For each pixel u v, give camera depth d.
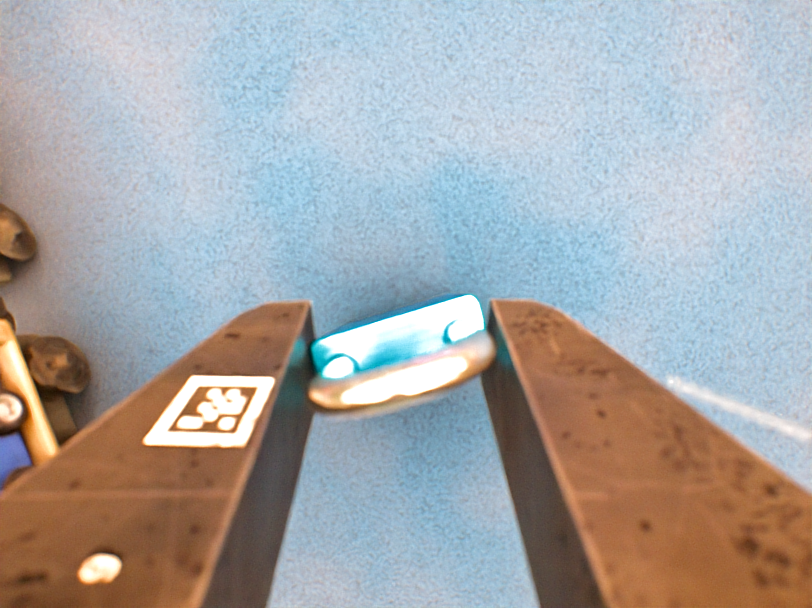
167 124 0.132
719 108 0.130
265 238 0.134
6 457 0.104
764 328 0.134
